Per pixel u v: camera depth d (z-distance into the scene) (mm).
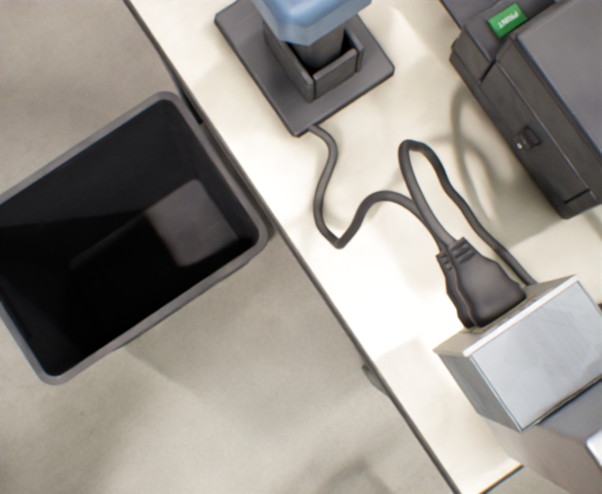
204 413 1531
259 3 495
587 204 564
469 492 614
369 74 633
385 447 1520
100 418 1533
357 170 640
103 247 1560
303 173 640
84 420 1533
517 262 623
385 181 639
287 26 483
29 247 1388
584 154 521
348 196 638
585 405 412
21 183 1192
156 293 1550
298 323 1545
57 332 1302
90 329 1454
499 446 617
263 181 640
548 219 634
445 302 629
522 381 437
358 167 640
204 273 1552
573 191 573
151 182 1463
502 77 565
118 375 1540
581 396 432
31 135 1589
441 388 622
